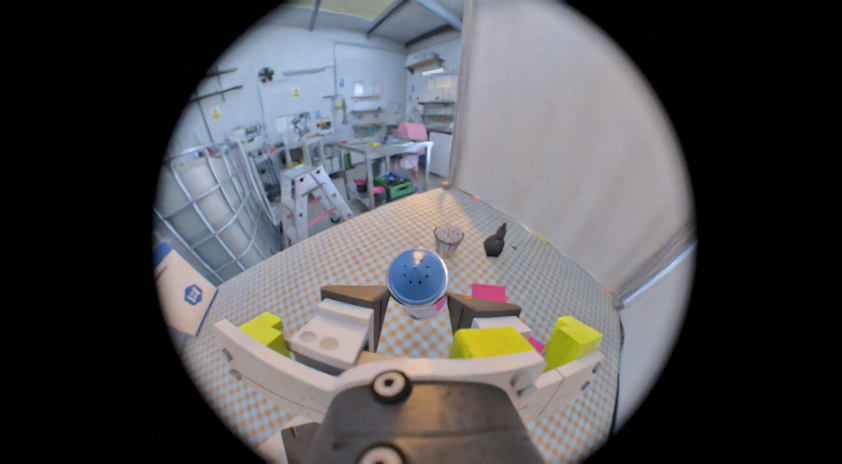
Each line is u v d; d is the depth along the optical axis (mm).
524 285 332
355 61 1792
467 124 518
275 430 70
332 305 54
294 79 1351
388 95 2775
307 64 1311
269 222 1082
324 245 393
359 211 1830
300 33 844
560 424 94
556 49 156
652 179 128
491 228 496
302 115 1343
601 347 176
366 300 59
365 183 1627
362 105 2577
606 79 116
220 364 98
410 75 2570
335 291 59
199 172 234
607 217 266
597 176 252
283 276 297
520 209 526
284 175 857
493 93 378
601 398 98
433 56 1794
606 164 217
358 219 490
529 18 135
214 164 322
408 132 1987
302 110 1827
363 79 2173
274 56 863
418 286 86
